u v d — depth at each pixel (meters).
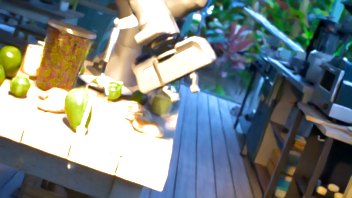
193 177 4.201
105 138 1.414
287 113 4.551
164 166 1.359
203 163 4.661
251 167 5.046
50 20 1.687
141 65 1.434
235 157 5.208
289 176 4.174
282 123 4.565
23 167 1.371
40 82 1.673
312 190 2.904
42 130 1.310
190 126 5.849
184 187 3.911
